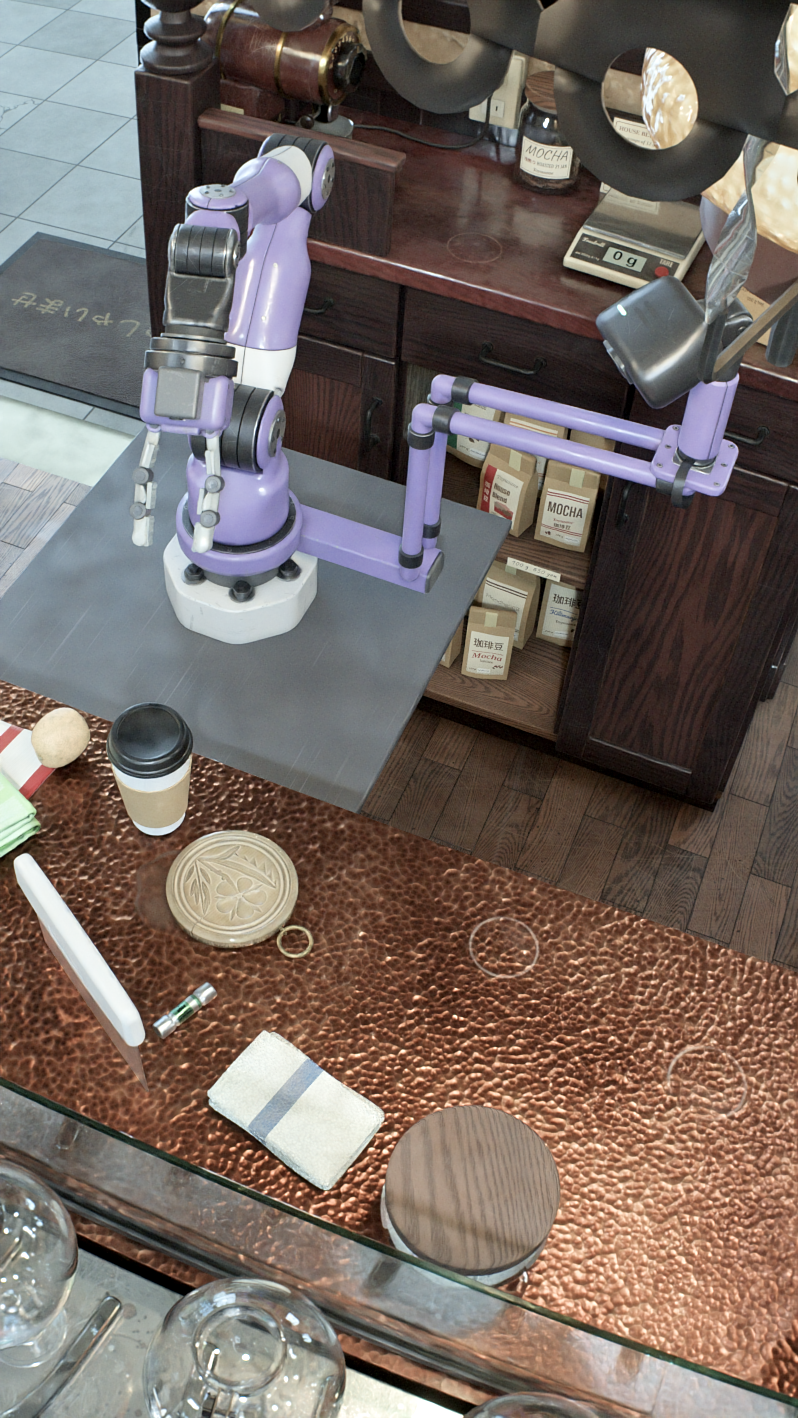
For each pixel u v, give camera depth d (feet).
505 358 6.188
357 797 4.154
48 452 9.741
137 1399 2.873
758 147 0.975
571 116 0.684
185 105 5.688
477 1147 2.895
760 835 8.039
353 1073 3.363
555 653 8.345
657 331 3.153
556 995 3.529
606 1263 3.091
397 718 4.351
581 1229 3.141
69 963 3.176
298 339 6.546
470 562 4.798
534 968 3.575
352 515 4.911
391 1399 2.910
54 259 11.257
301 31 5.648
